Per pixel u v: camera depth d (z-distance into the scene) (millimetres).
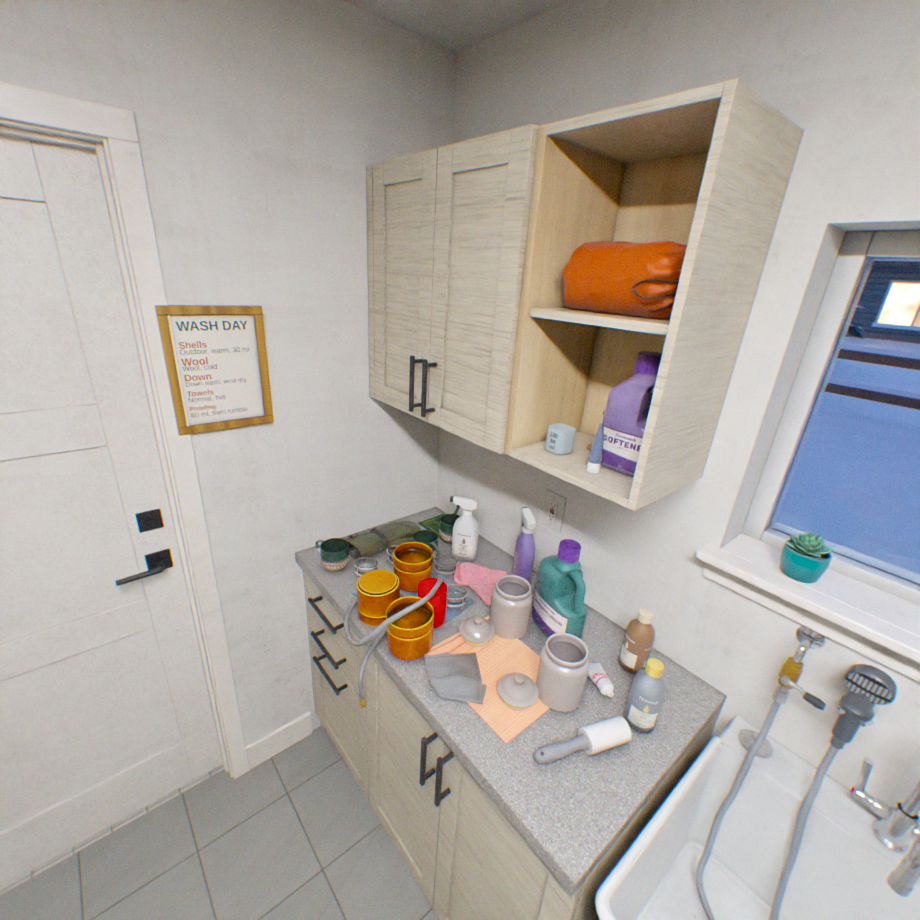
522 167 907
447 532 1677
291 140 1177
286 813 1650
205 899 1415
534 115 1220
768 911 1020
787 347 905
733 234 775
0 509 1111
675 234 997
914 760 880
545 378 1119
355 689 1469
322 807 1675
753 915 1012
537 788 905
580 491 1361
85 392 1140
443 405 1277
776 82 830
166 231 1077
